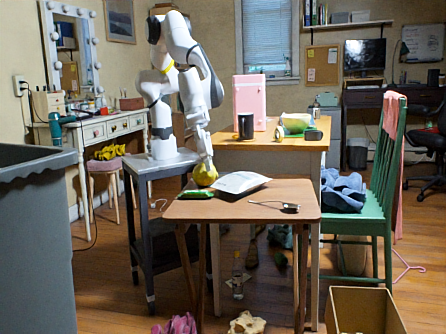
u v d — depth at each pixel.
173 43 1.446
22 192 0.656
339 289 1.545
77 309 1.937
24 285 0.673
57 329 0.748
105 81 3.589
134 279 2.134
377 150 1.887
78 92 3.100
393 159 1.531
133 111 3.251
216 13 4.875
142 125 3.440
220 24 4.887
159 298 1.998
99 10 3.477
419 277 2.077
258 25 4.772
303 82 4.719
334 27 4.420
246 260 2.325
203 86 1.370
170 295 2.020
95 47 3.298
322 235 2.451
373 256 1.995
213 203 1.139
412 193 3.436
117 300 1.998
